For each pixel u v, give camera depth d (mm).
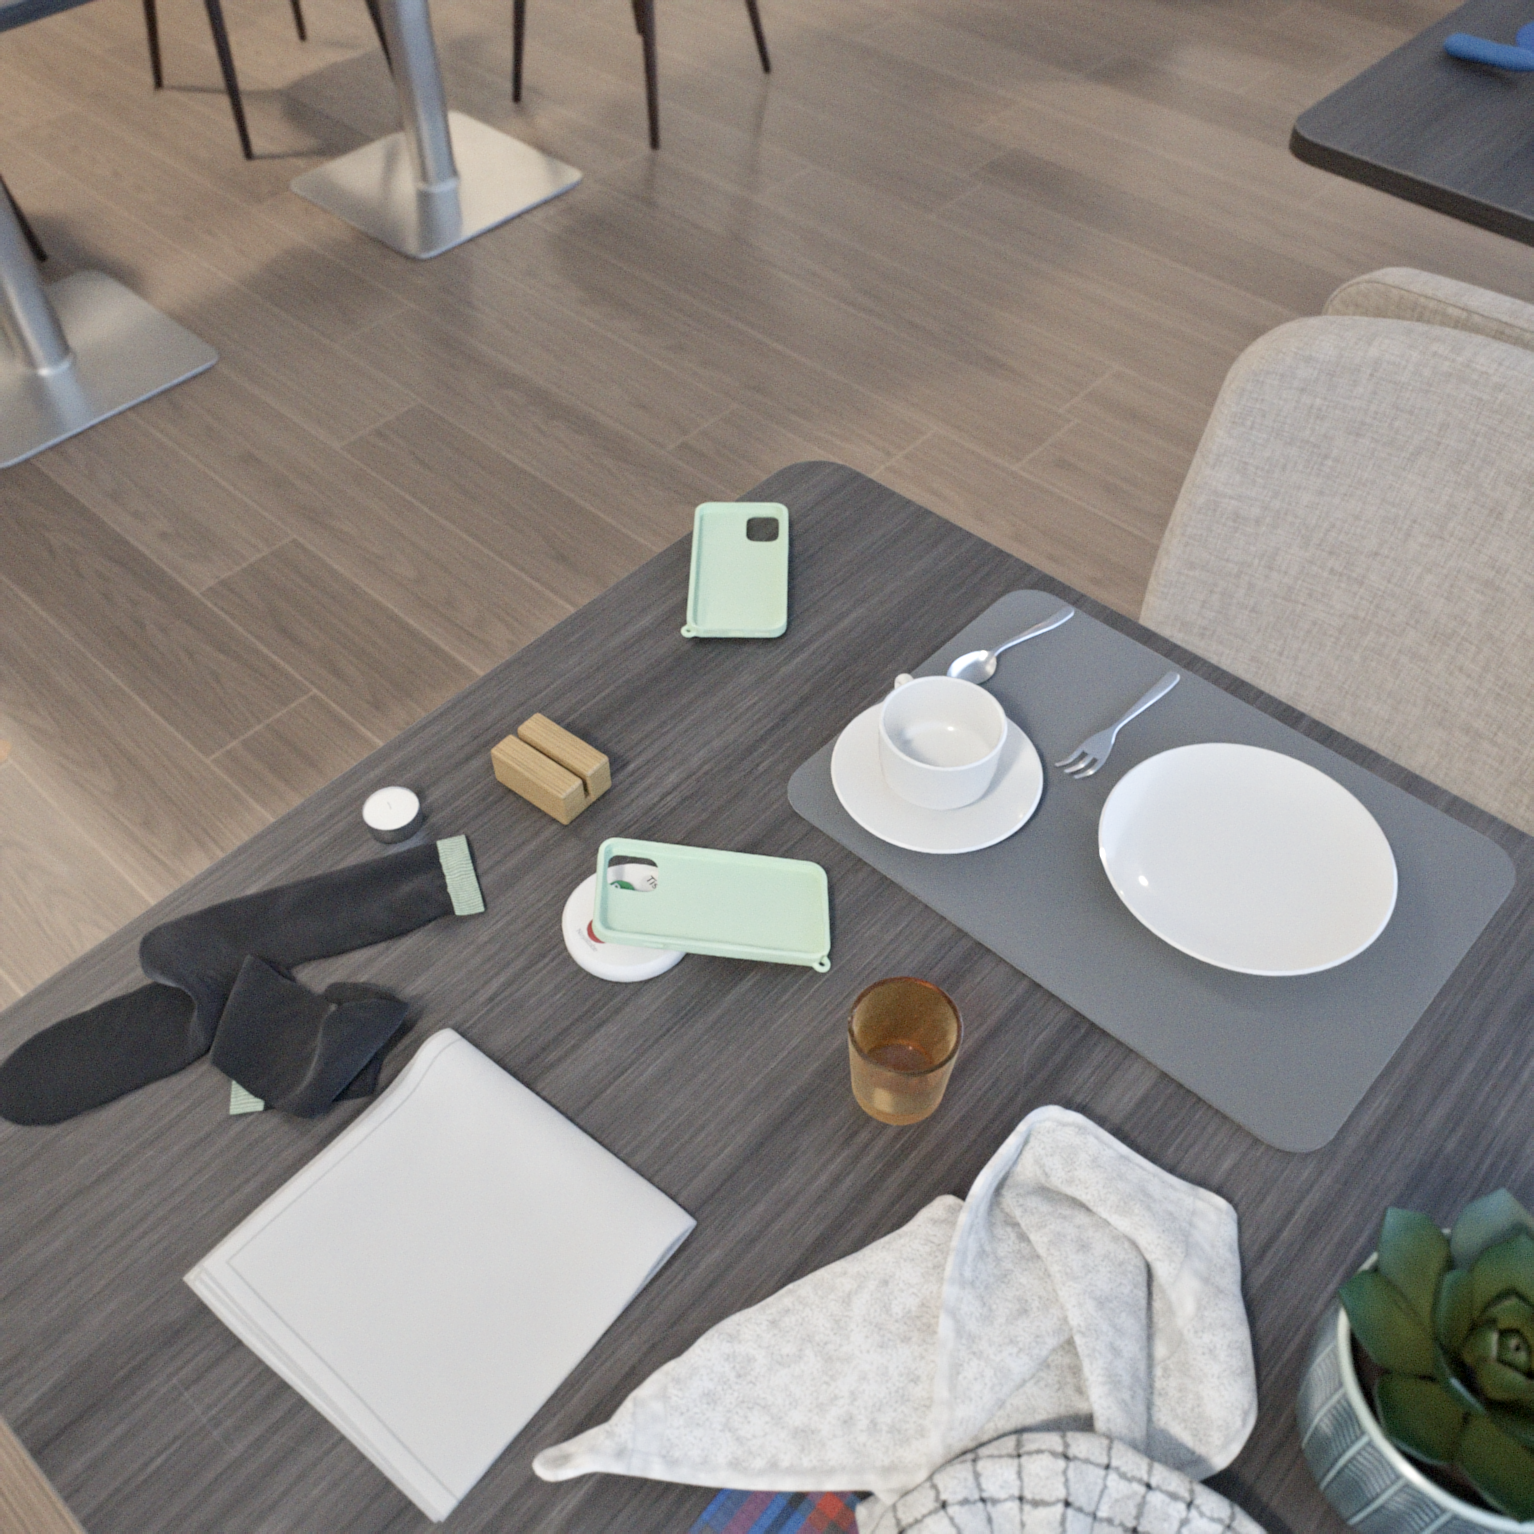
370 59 3497
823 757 1040
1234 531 1355
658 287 2835
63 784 2012
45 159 3176
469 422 2552
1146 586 2271
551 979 924
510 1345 771
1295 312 2773
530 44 3549
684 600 1154
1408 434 1240
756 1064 884
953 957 934
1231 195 3063
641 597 1156
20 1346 775
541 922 953
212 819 1971
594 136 3240
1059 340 2713
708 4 3700
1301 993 912
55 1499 1418
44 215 3020
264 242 2948
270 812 1979
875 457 2485
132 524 2374
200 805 1987
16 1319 785
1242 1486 729
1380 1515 652
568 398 2598
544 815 1011
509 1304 785
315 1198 823
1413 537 1273
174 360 2658
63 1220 821
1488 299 1253
